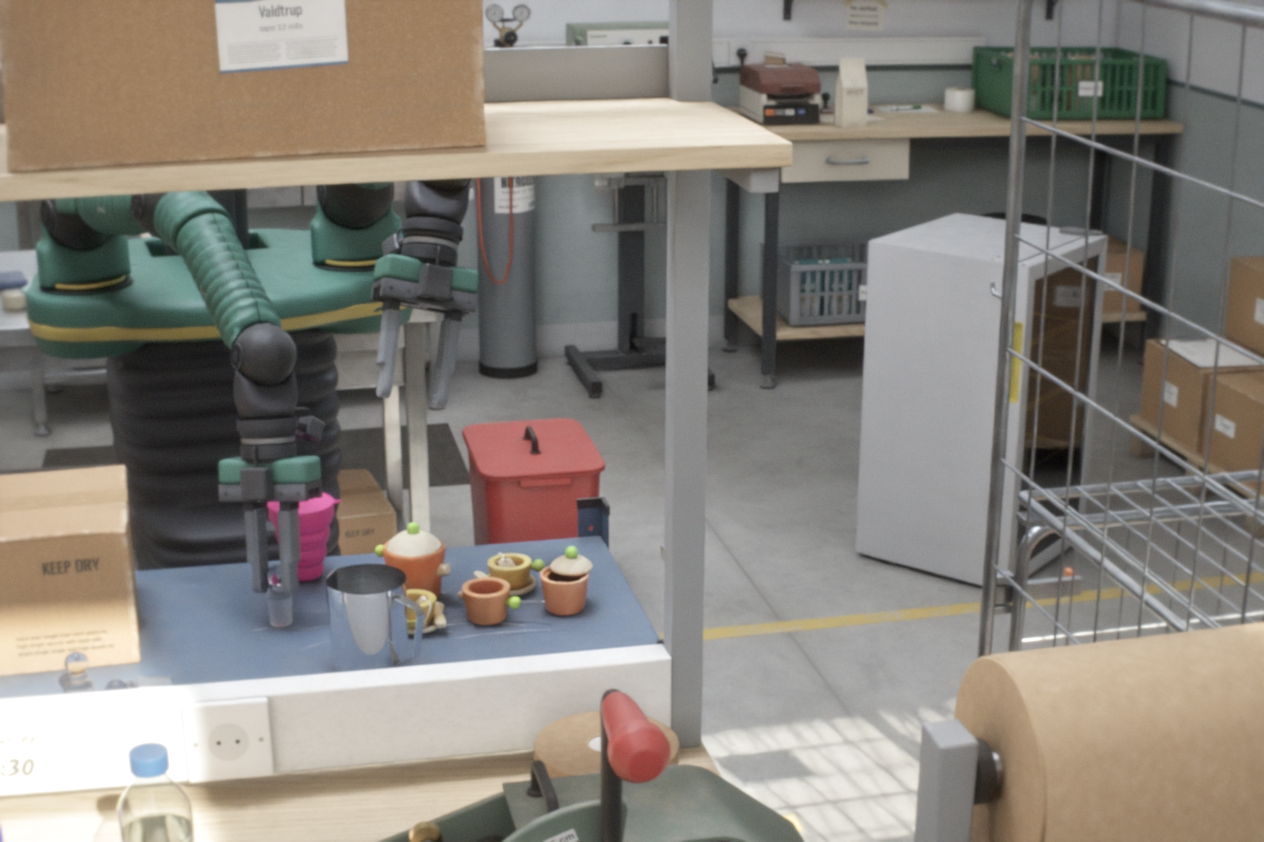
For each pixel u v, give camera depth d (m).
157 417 2.569
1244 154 6.007
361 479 4.302
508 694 1.848
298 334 2.594
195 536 2.565
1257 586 4.637
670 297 1.785
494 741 1.860
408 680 1.822
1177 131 6.340
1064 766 1.224
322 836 1.738
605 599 2.173
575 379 6.415
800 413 6.049
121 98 1.363
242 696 1.783
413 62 1.419
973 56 6.618
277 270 2.597
